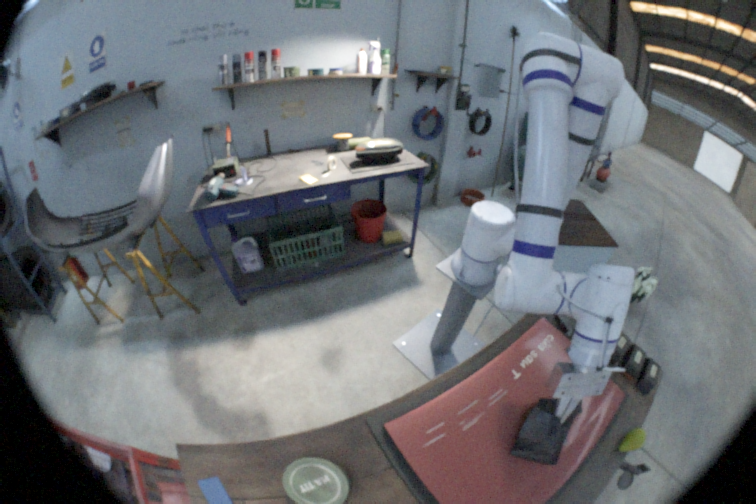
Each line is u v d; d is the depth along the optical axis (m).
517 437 0.284
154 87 0.971
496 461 0.242
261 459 0.221
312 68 1.412
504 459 0.242
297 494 0.149
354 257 1.737
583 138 0.504
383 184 2.276
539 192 0.427
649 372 0.293
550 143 0.424
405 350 1.263
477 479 0.211
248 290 1.359
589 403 0.306
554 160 0.418
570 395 0.265
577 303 0.352
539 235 0.415
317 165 1.494
